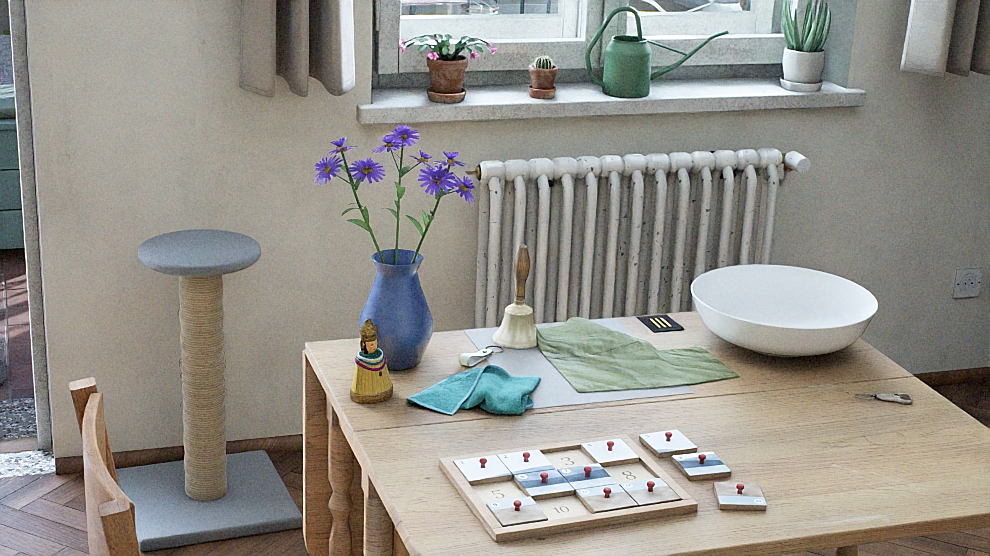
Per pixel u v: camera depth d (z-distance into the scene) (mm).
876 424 2206
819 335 2336
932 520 1937
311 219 3572
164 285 3515
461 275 3739
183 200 3463
